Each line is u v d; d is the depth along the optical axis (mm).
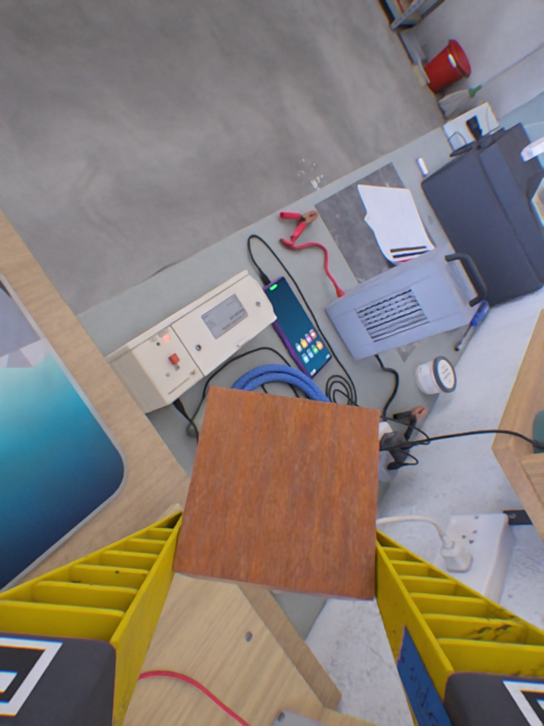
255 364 689
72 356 413
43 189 1356
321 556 163
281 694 446
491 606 132
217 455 177
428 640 112
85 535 381
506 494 652
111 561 144
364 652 554
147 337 510
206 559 161
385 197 1093
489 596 503
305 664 487
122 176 1551
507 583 530
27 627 112
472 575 519
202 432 181
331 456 179
